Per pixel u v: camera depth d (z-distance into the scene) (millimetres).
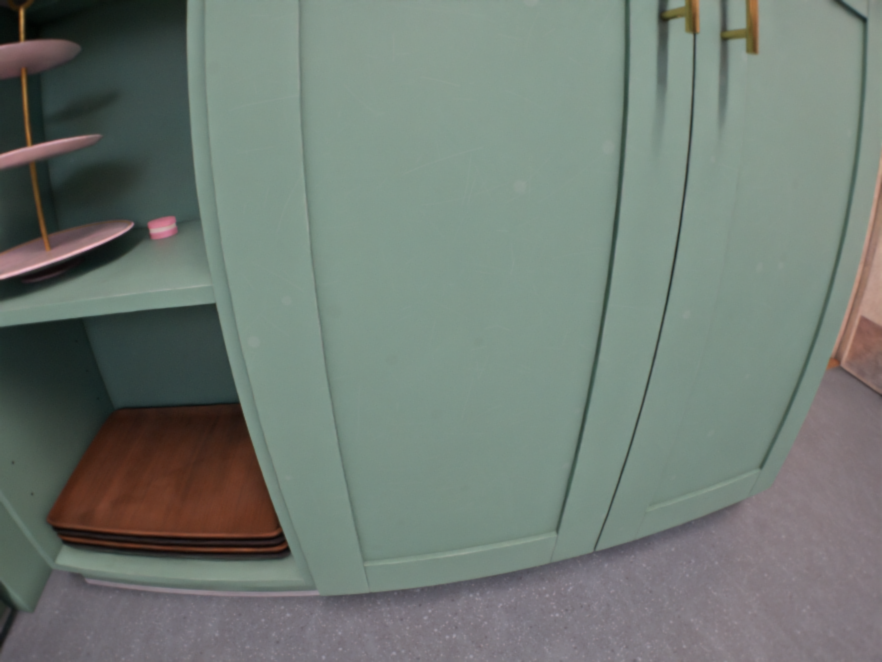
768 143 355
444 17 270
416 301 362
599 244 370
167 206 613
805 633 438
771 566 579
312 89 277
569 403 441
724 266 408
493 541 522
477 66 290
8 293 350
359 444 415
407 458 433
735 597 542
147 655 444
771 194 382
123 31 471
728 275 414
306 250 319
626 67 303
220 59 246
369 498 449
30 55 285
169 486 581
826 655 389
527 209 345
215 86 254
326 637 534
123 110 528
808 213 402
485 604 598
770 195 382
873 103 344
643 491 530
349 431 406
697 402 487
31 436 468
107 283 360
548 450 466
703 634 495
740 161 359
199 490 582
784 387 525
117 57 487
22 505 412
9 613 413
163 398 753
